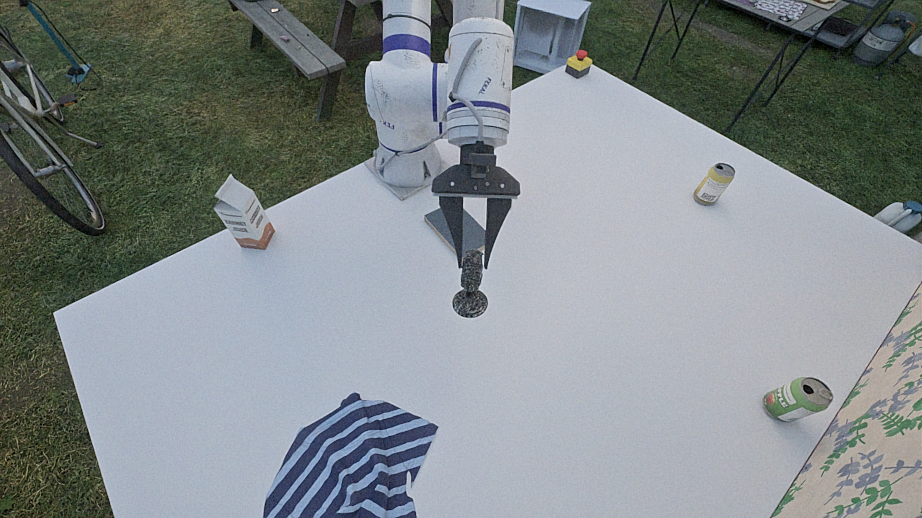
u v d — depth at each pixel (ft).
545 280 3.366
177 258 3.417
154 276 3.310
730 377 2.919
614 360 2.976
